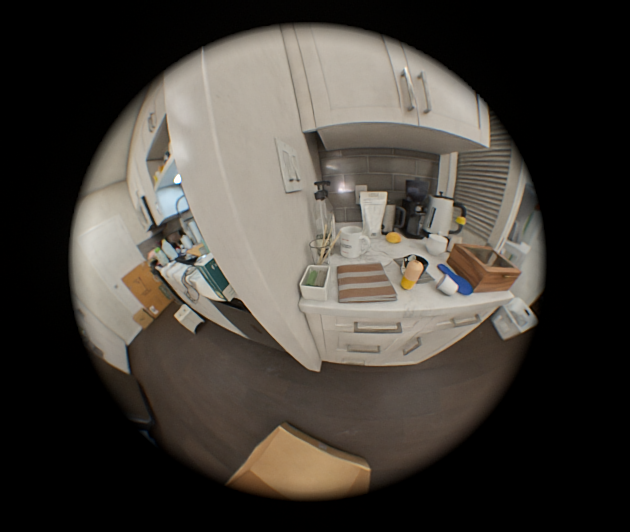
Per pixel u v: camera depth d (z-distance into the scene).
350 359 0.615
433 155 0.345
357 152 0.494
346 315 0.274
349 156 0.520
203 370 0.723
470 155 0.193
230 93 0.053
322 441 0.311
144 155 0.351
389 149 0.429
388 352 0.432
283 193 0.215
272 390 0.645
